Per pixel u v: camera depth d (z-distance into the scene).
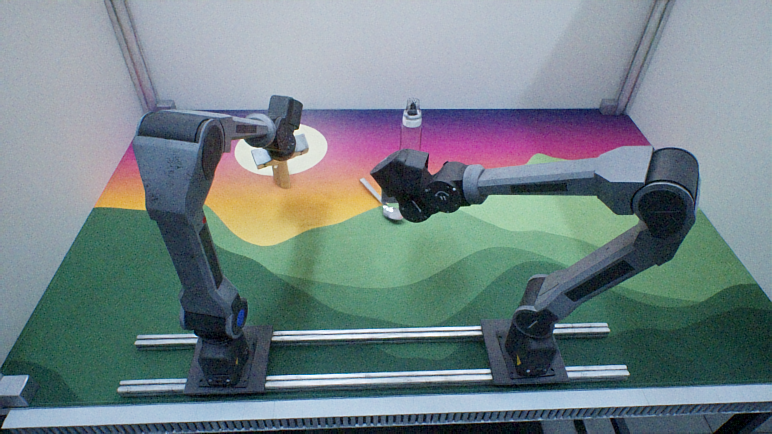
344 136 1.369
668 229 0.542
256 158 0.967
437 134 1.387
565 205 1.177
